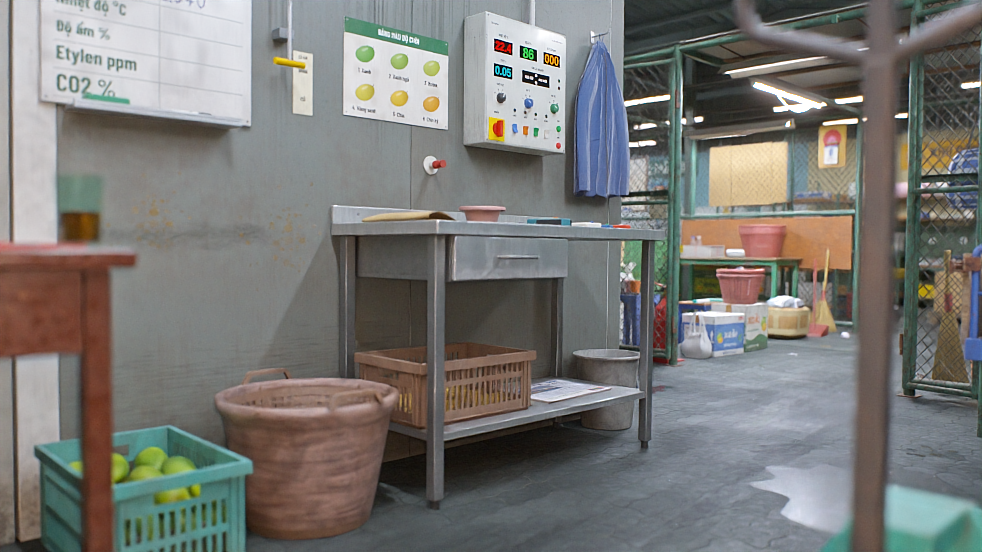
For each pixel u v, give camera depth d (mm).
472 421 2443
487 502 2347
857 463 950
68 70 2005
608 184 3497
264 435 1961
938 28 879
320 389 2408
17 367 1958
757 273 6044
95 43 2048
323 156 2564
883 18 922
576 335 3503
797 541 2041
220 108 2297
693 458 2868
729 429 3345
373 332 2727
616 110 3526
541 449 2983
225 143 2326
